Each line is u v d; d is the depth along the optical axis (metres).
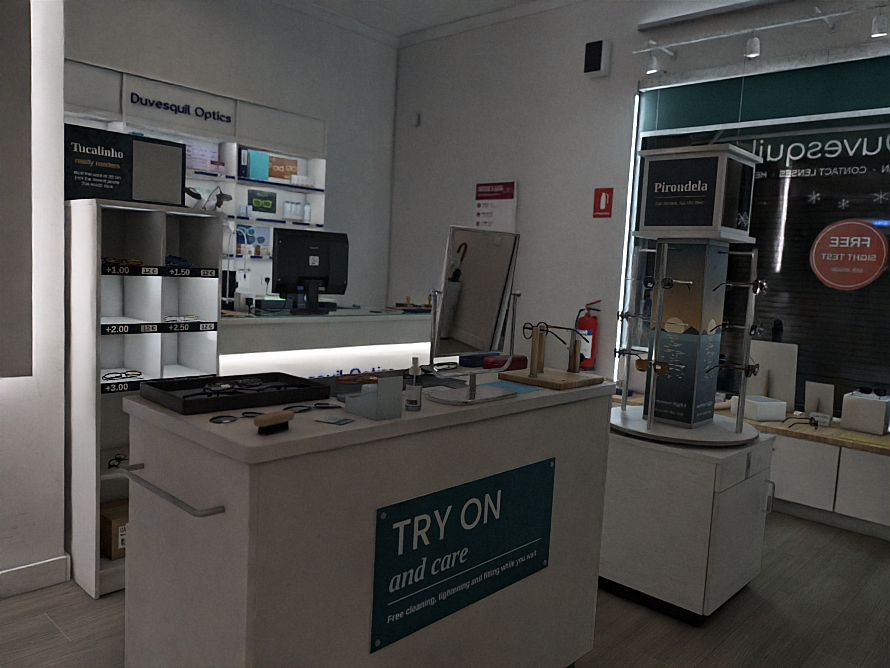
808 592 2.737
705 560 2.362
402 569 1.419
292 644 1.235
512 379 1.912
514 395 1.672
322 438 1.223
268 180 5.466
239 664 1.175
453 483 1.516
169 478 1.330
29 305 2.250
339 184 5.993
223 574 1.201
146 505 1.404
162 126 4.570
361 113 6.088
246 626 1.159
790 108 4.087
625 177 4.823
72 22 4.343
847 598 2.703
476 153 5.734
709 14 4.331
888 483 3.292
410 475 1.414
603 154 4.934
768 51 4.156
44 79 2.293
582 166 5.054
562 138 5.162
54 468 2.441
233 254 5.041
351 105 5.999
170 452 1.323
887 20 3.739
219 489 1.200
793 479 3.580
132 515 1.453
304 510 1.224
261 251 5.264
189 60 4.914
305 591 1.244
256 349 3.230
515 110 5.447
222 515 1.196
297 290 3.553
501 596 1.695
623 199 4.839
